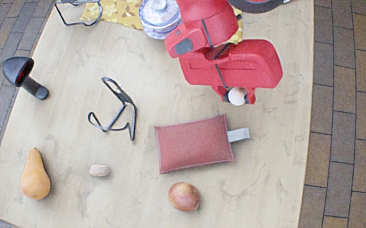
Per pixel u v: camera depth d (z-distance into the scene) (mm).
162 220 610
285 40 707
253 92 586
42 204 651
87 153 678
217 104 676
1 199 668
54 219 637
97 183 652
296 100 656
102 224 621
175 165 620
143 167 651
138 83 718
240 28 731
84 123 703
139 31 767
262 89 674
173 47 519
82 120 706
